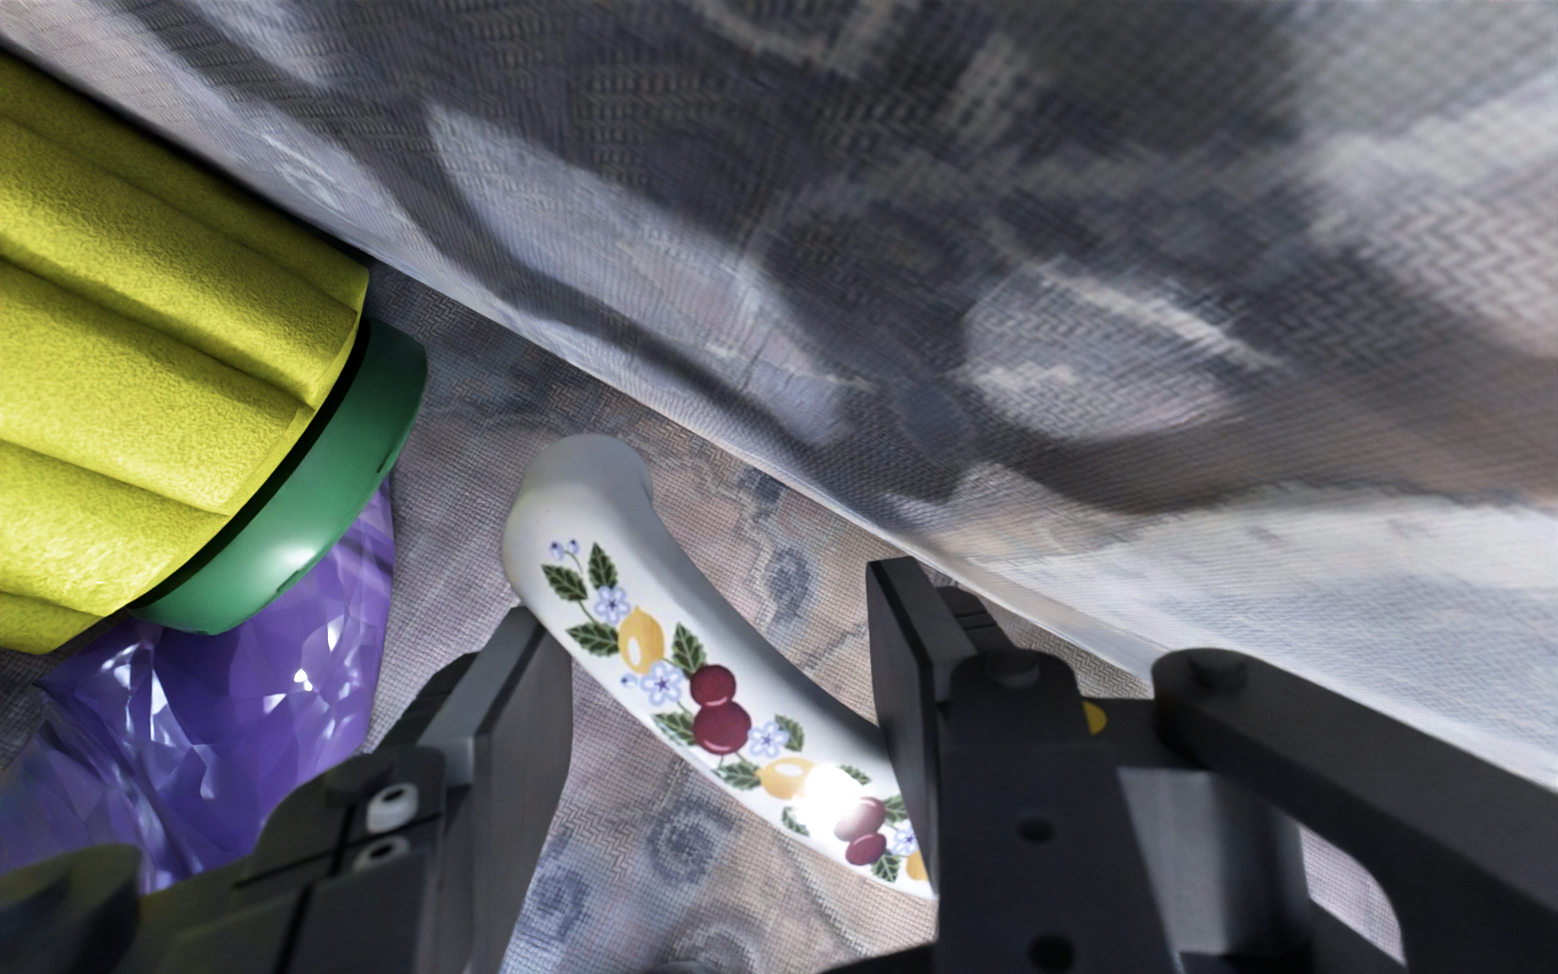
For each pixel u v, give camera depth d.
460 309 0.215
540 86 0.075
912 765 0.092
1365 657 0.103
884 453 0.117
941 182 0.061
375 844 0.059
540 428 0.211
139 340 0.128
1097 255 0.060
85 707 0.167
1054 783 0.055
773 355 0.105
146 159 0.143
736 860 0.195
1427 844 0.056
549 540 0.102
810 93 0.059
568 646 0.101
